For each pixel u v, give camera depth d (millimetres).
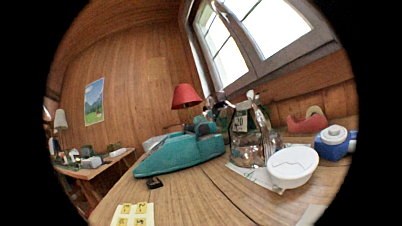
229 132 260
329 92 108
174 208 97
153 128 1154
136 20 1092
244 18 351
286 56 243
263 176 121
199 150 255
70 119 600
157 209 92
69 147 485
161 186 163
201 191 136
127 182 172
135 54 1174
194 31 956
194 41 956
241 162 178
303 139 153
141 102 1146
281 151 128
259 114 170
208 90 912
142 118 1126
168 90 1275
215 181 158
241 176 149
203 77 916
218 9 452
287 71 276
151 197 123
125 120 1047
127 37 1137
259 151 156
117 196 102
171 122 1234
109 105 983
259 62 383
